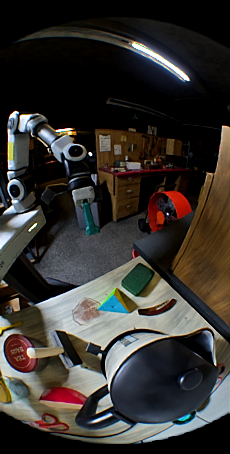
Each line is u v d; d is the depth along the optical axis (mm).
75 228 1985
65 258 1485
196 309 288
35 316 250
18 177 349
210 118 2315
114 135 1697
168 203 1364
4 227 345
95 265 1414
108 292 336
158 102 2375
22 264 593
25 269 616
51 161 4617
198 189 3880
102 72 962
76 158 246
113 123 5148
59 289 906
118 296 289
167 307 278
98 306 300
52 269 1338
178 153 2435
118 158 2006
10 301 726
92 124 4547
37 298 703
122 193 1804
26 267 626
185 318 251
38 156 4300
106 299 291
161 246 484
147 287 346
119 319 270
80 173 250
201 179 4119
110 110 3552
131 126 5725
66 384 107
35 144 3877
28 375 94
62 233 1883
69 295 322
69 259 1475
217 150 4028
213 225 213
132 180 1722
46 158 4582
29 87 821
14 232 322
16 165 311
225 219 183
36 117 202
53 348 124
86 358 179
